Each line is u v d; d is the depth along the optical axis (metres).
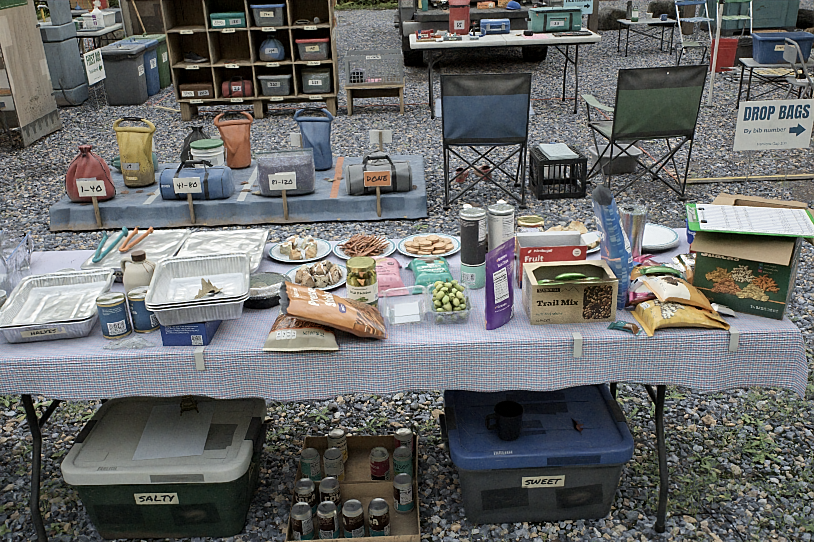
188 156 5.759
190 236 2.650
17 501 2.687
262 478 2.754
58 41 8.732
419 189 5.247
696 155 6.323
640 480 2.672
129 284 2.252
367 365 2.083
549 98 8.598
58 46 8.748
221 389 2.102
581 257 2.315
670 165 6.065
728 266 2.142
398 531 2.472
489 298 2.085
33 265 2.661
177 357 2.073
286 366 2.079
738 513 2.504
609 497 2.449
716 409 3.050
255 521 2.548
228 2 8.022
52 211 5.128
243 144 5.780
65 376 2.082
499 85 4.865
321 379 2.098
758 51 7.256
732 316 2.151
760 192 4.957
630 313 2.187
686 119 5.026
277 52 7.902
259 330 2.168
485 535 2.459
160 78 9.840
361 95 8.323
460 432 2.457
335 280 2.419
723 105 7.974
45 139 7.578
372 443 2.860
